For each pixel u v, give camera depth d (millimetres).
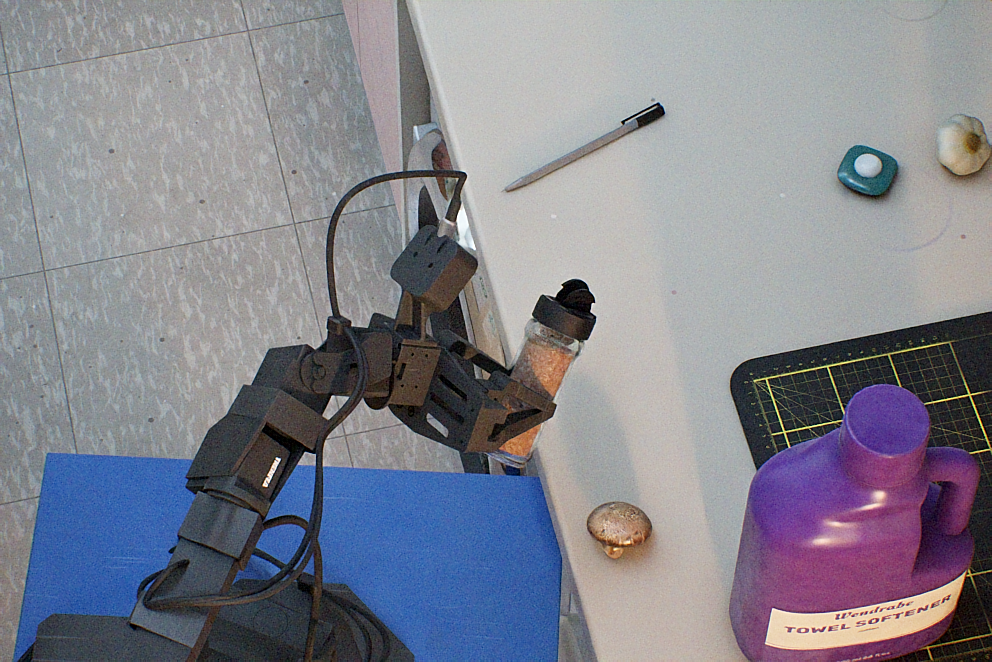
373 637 2203
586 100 2336
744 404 2172
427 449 3202
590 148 2304
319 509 1847
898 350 2199
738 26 2378
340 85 3485
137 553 2253
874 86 2343
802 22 2380
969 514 1961
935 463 1890
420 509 2275
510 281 2238
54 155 3427
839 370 2189
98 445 3206
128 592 2235
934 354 2197
